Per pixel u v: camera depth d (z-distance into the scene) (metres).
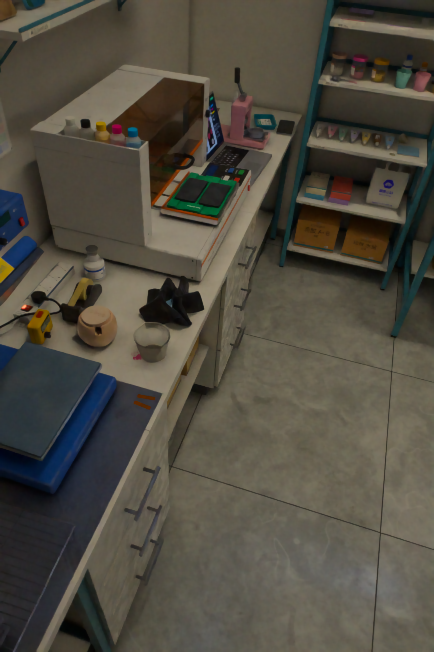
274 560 1.684
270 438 2.028
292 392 2.203
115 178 1.350
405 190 2.624
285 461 1.956
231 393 2.183
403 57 2.235
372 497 1.865
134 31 1.892
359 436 2.055
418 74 2.084
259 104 2.569
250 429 2.054
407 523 1.799
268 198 2.914
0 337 1.327
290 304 2.623
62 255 1.594
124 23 1.804
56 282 1.452
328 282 2.770
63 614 0.877
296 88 2.461
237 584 1.624
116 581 1.241
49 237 1.660
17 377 1.087
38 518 0.983
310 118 2.245
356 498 1.859
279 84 2.473
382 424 2.104
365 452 2.002
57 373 1.100
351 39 2.250
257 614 1.564
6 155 1.364
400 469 1.955
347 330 2.502
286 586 1.627
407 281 2.503
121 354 1.304
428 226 2.729
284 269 2.835
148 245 1.486
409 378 2.294
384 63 2.082
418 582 1.656
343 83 2.113
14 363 1.115
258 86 2.510
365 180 2.665
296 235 2.718
